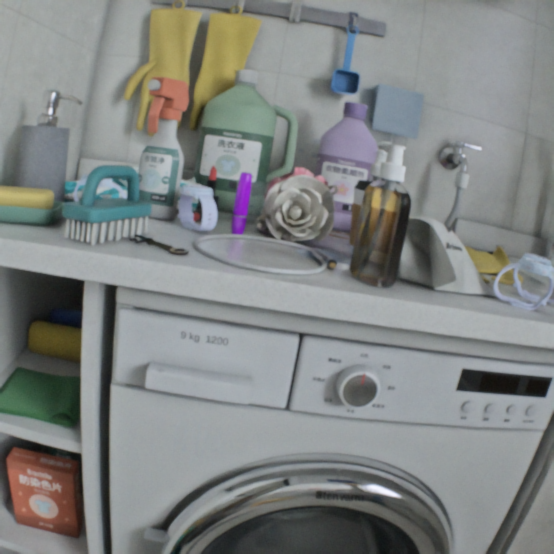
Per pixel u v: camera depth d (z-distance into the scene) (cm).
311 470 60.4
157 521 65.6
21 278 81.1
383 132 106.9
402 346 59.5
